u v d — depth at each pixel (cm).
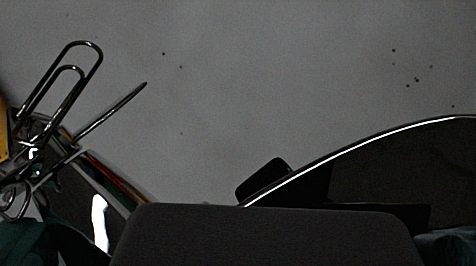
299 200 19.7
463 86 45.8
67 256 19.2
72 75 49.8
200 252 9.2
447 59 45.7
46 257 19.2
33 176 19.3
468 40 45.3
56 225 19.1
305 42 46.9
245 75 47.9
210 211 10.5
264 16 47.1
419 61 46.0
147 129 49.5
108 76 49.4
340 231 10.0
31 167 18.6
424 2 45.4
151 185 50.1
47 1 49.3
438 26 45.5
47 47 49.7
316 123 47.6
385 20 45.9
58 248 19.4
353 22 46.3
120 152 50.0
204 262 9.0
